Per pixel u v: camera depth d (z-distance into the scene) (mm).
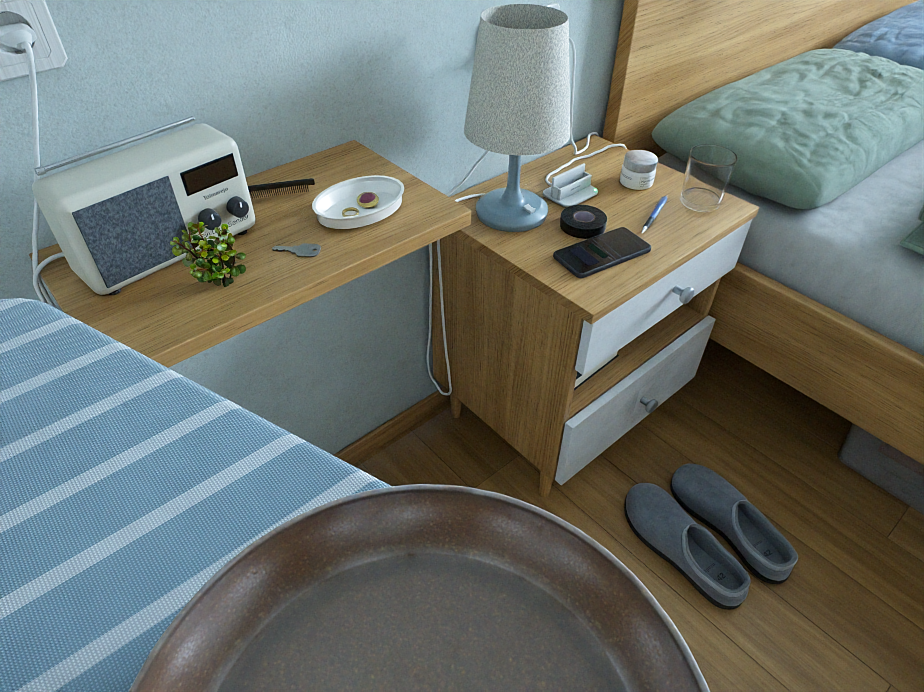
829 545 1251
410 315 1269
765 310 1247
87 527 298
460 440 1441
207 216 692
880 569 1214
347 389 1259
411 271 1202
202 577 280
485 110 924
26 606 269
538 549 274
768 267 1258
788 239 1212
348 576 275
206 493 312
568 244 1035
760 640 1115
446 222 789
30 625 264
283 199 826
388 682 243
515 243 1036
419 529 284
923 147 1453
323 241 755
